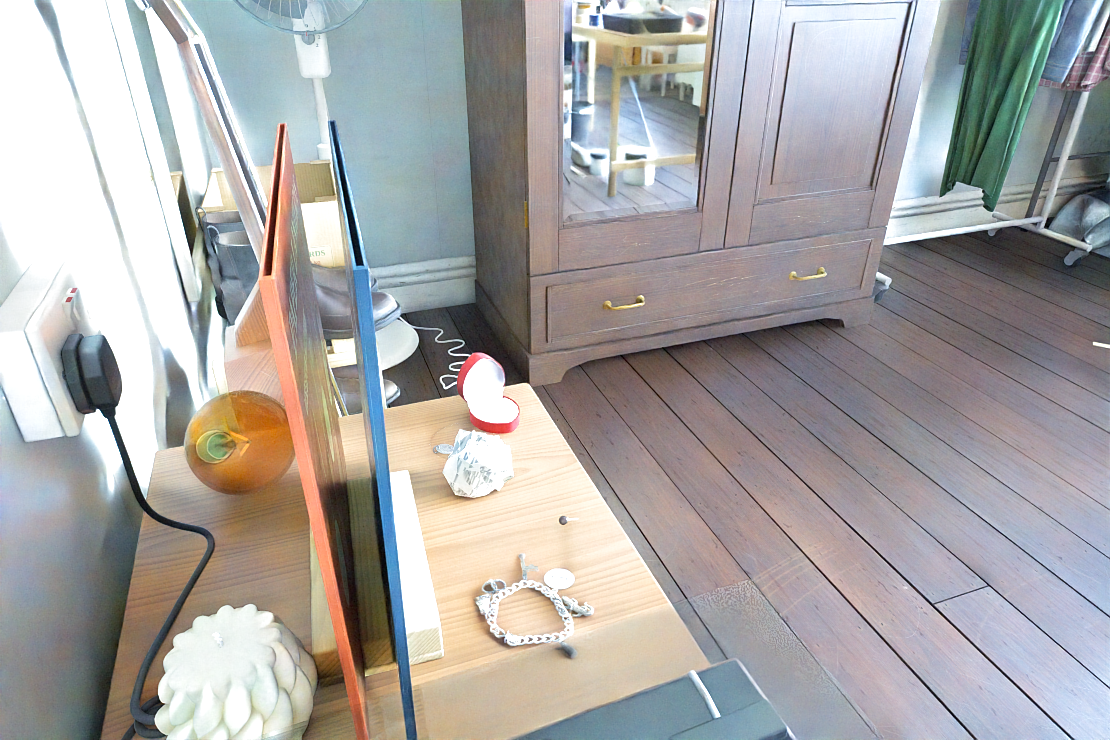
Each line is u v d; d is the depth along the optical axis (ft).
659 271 6.523
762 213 6.624
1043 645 4.151
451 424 2.517
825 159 6.596
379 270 7.712
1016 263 9.206
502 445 2.161
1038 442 5.862
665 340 6.906
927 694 3.885
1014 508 5.169
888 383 6.673
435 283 7.951
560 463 2.322
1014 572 4.640
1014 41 7.719
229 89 6.494
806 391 6.557
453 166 7.491
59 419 1.659
